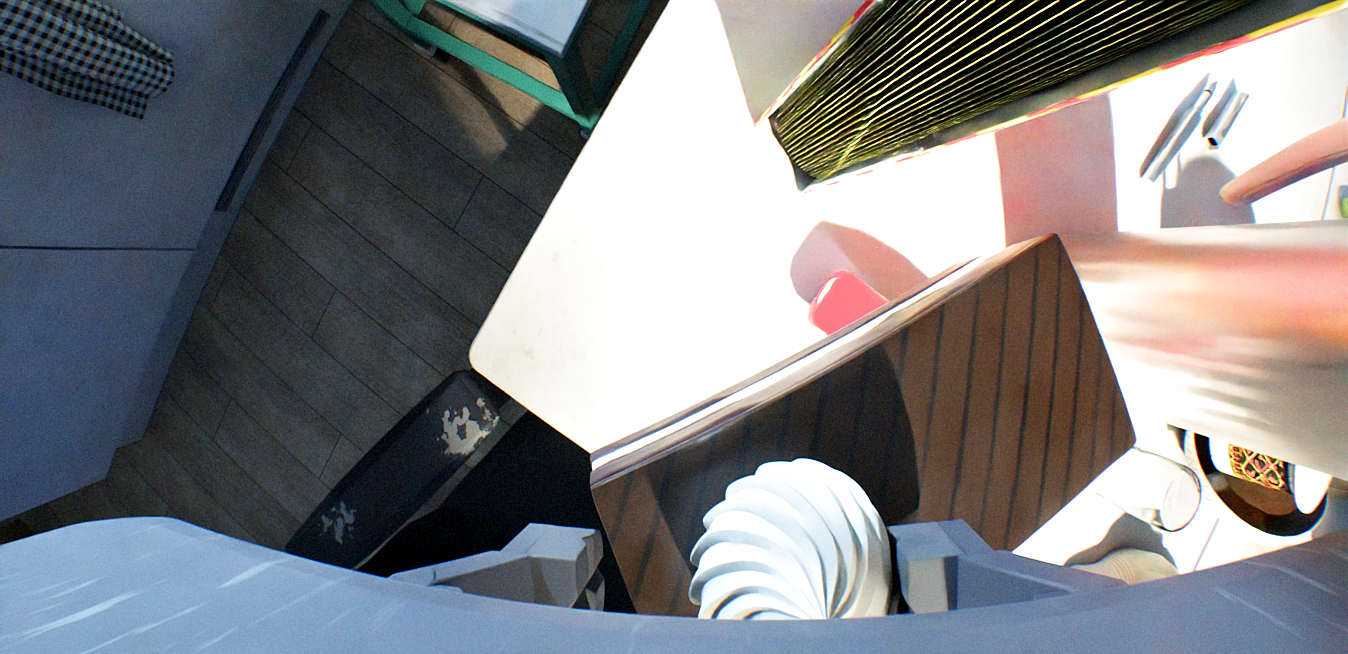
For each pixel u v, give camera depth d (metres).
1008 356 0.101
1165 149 0.327
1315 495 0.215
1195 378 0.187
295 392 1.116
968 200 0.344
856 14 0.178
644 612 0.088
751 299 0.350
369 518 0.386
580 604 0.088
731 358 0.348
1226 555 0.306
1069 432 0.097
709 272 0.353
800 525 0.076
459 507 0.590
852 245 0.348
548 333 0.357
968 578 0.067
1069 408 0.098
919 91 0.182
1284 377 0.142
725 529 0.079
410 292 1.114
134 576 0.050
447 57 1.104
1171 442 0.319
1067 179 0.340
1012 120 0.133
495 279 1.105
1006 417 0.098
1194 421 0.195
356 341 1.115
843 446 0.096
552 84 1.124
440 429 0.383
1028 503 0.093
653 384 0.350
